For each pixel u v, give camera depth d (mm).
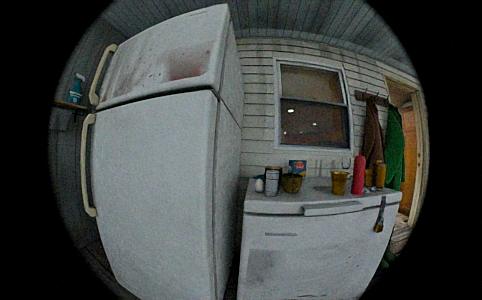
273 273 356
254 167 937
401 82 712
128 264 289
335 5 464
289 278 344
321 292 310
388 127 688
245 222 389
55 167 363
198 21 281
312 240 345
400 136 578
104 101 334
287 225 364
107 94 333
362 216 317
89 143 648
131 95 302
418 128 717
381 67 759
